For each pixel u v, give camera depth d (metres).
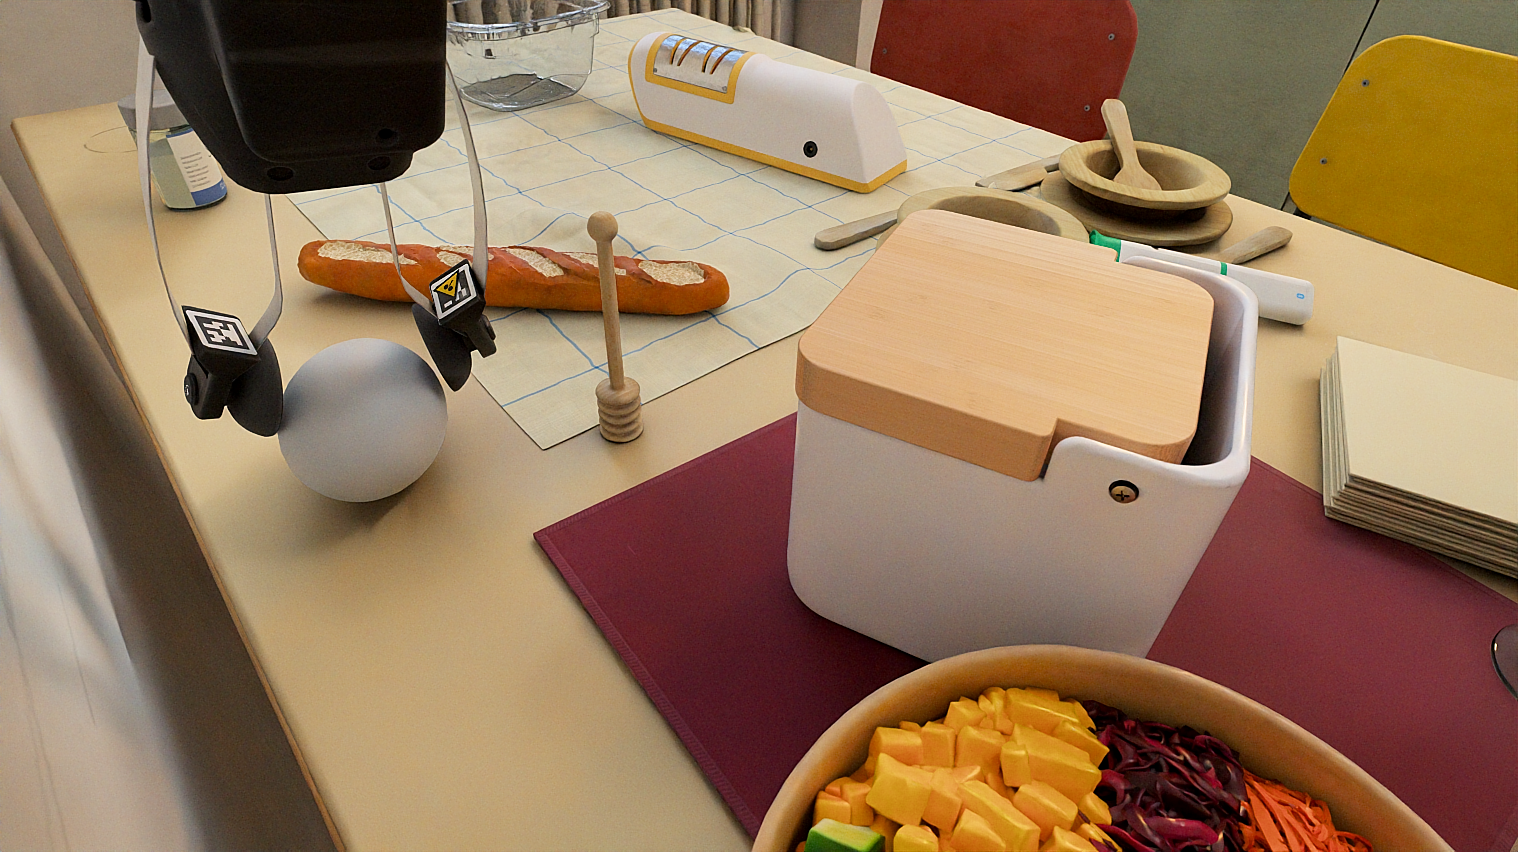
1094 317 0.253
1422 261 0.551
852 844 0.169
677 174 0.627
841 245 0.535
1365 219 0.868
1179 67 2.156
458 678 0.281
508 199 0.582
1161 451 0.207
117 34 0.940
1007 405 0.217
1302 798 0.191
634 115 0.726
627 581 0.312
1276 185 2.095
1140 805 0.182
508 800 0.249
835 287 0.484
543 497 0.351
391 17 0.158
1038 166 0.641
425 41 0.166
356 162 0.223
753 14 1.598
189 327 0.270
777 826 0.176
